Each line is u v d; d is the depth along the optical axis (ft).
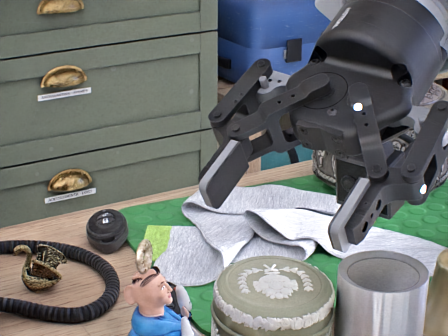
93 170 6.597
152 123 6.731
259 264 2.021
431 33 1.814
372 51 1.774
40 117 6.278
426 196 1.659
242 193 2.811
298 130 1.791
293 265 2.021
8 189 6.319
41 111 6.268
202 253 2.435
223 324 1.912
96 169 6.607
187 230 2.585
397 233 2.572
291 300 1.894
